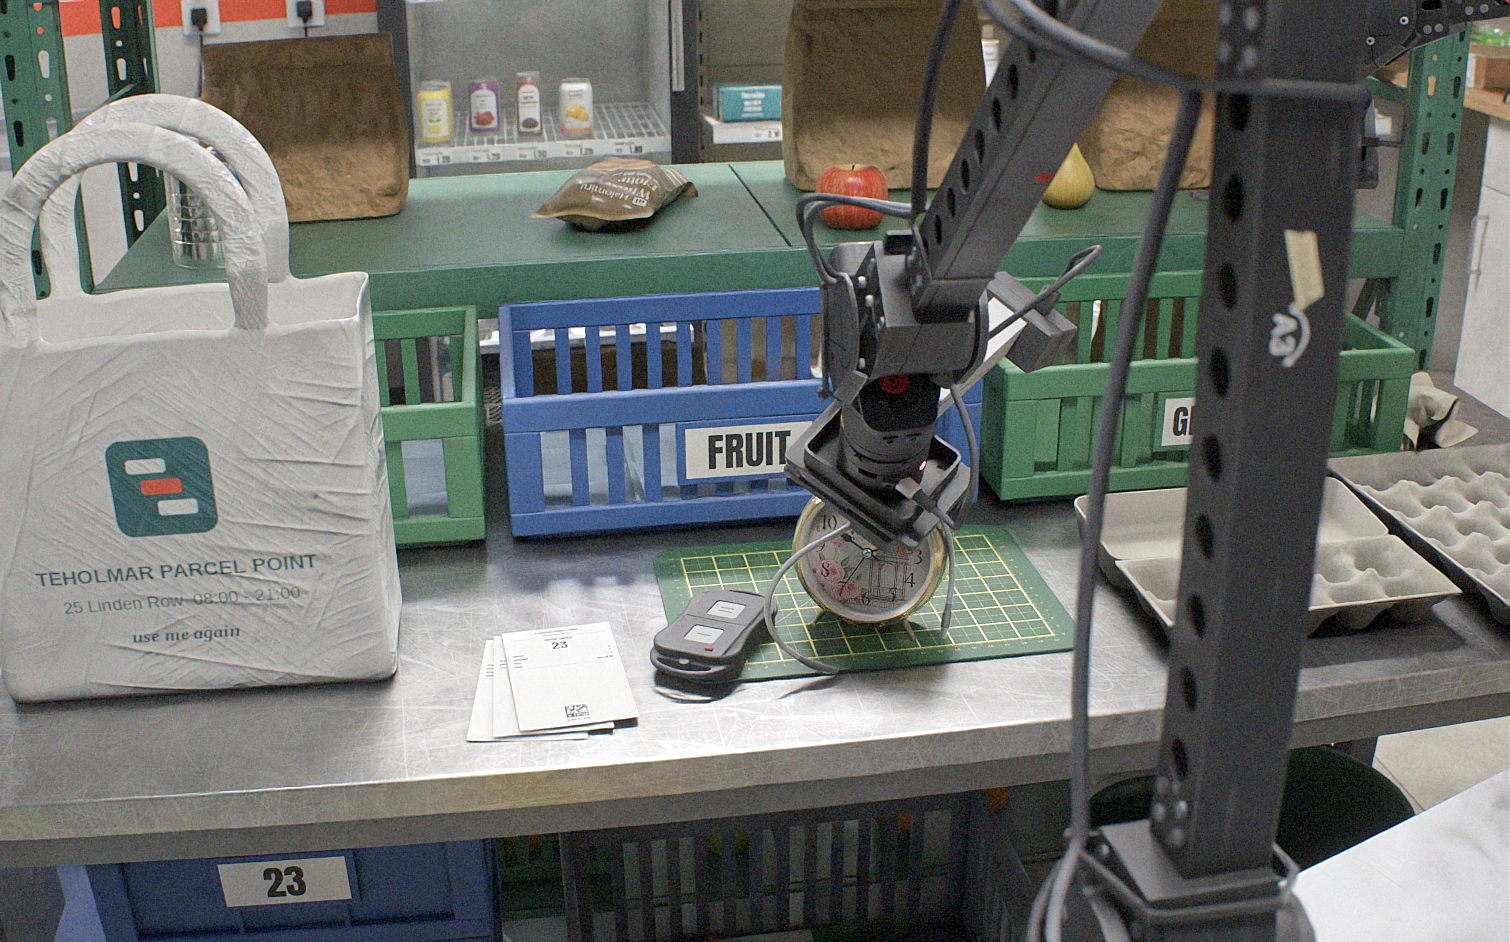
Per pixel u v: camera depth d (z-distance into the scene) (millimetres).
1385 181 3889
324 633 1056
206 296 1061
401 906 1253
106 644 1031
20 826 932
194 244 1492
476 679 1082
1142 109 1755
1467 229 3986
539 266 1505
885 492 972
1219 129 439
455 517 1260
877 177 1593
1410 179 1626
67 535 995
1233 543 458
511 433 1241
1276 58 406
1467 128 3868
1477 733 2431
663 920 1760
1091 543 500
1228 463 453
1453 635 1123
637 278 1527
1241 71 422
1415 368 1719
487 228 1636
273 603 1040
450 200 1768
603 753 995
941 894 1801
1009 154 643
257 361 972
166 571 1017
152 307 1057
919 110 690
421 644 1129
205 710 1038
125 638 1031
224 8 3292
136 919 1215
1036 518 1330
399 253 1545
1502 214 3211
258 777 963
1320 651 1107
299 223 1680
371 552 1036
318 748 997
